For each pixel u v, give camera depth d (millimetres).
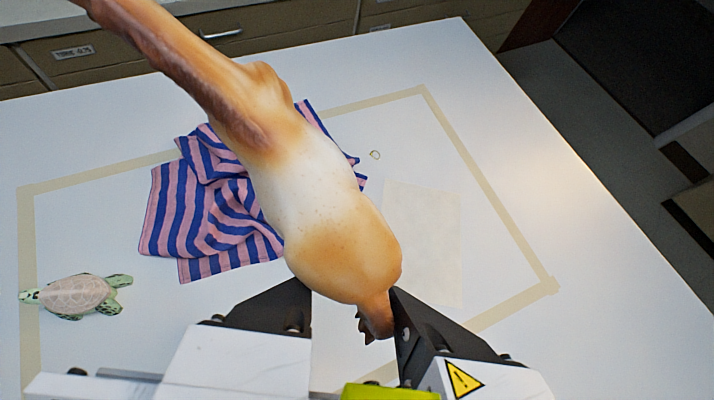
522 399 109
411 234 550
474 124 687
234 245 492
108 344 423
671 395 486
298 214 136
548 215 605
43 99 579
